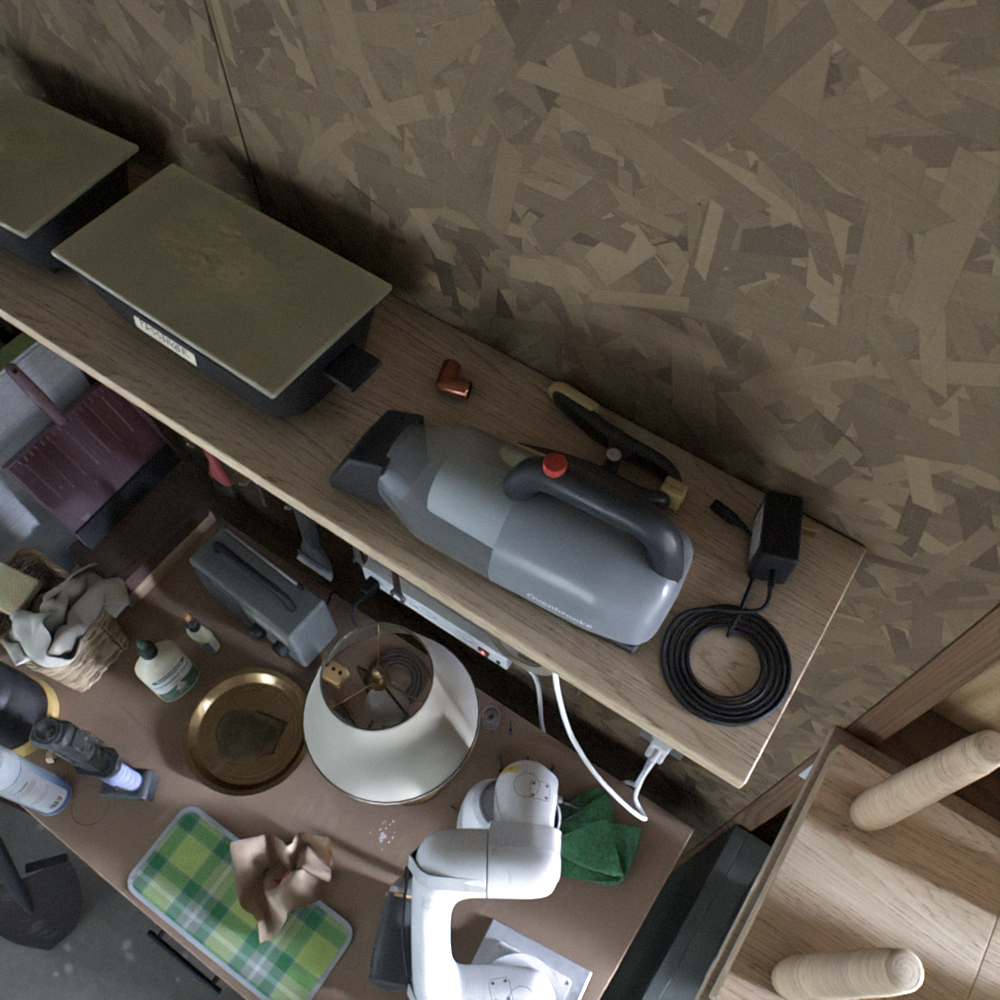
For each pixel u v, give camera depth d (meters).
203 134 0.836
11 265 0.870
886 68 0.430
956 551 0.665
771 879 0.884
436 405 0.789
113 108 0.897
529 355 0.802
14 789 1.274
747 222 0.552
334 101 0.691
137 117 0.883
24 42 0.900
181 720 1.500
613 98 0.539
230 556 1.452
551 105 0.571
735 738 0.641
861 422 0.624
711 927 1.386
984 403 0.548
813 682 0.952
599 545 0.603
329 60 0.659
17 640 1.393
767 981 0.824
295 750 1.478
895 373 0.573
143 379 0.799
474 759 1.479
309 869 1.333
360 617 1.606
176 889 1.358
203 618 1.598
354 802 1.438
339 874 1.380
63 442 1.527
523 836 1.013
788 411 0.660
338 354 0.732
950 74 0.414
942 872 0.877
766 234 0.550
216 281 0.737
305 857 1.350
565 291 0.706
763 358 0.634
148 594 1.619
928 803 0.772
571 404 0.767
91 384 1.609
